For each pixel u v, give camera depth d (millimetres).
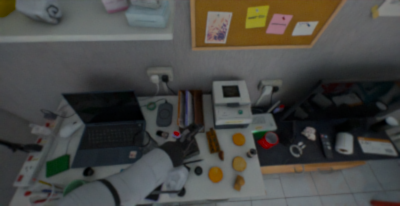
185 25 618
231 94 916
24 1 387
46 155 754
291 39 690
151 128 847
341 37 710
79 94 698
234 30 637
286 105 1232
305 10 583
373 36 715
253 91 1039
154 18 403
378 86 742
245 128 860
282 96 1114
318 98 806
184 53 736
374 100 860
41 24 421
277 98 1133
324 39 714
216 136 806
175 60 770
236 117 759
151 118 879
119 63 765
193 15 569
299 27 640
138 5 418
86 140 788
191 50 723
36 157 723
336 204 1311
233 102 777
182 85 941
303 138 1044
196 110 907
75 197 225
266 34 661
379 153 1000
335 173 1441
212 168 735
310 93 764
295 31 653
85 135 802
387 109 971
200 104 929
